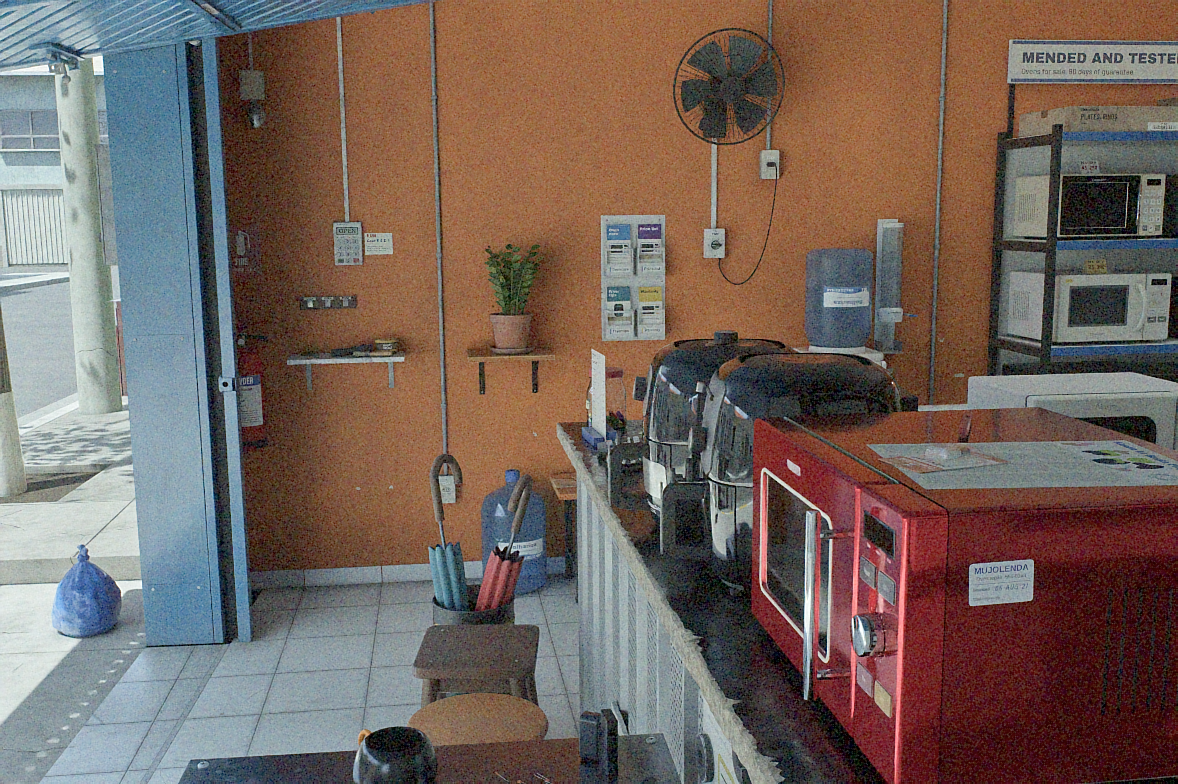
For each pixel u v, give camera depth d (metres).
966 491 1.068
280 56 4.421
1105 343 4.646
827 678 1.164
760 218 4.767
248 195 4.485
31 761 3.249
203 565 4.083
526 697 2.772
